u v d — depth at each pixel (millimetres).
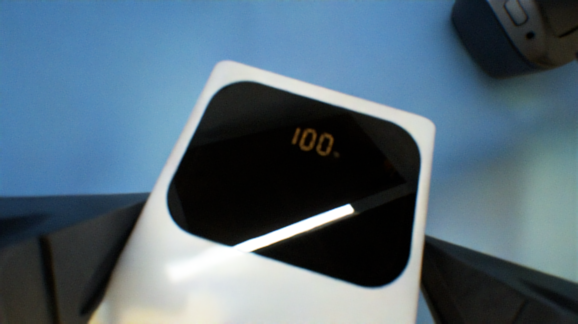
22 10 197
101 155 193
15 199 62
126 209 72
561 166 210
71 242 52
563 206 208
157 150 195
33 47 196
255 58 204
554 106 213
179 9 203
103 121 194
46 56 196
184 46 201
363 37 209
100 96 196
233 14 205
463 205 204
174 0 204
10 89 193
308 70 205
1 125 191
